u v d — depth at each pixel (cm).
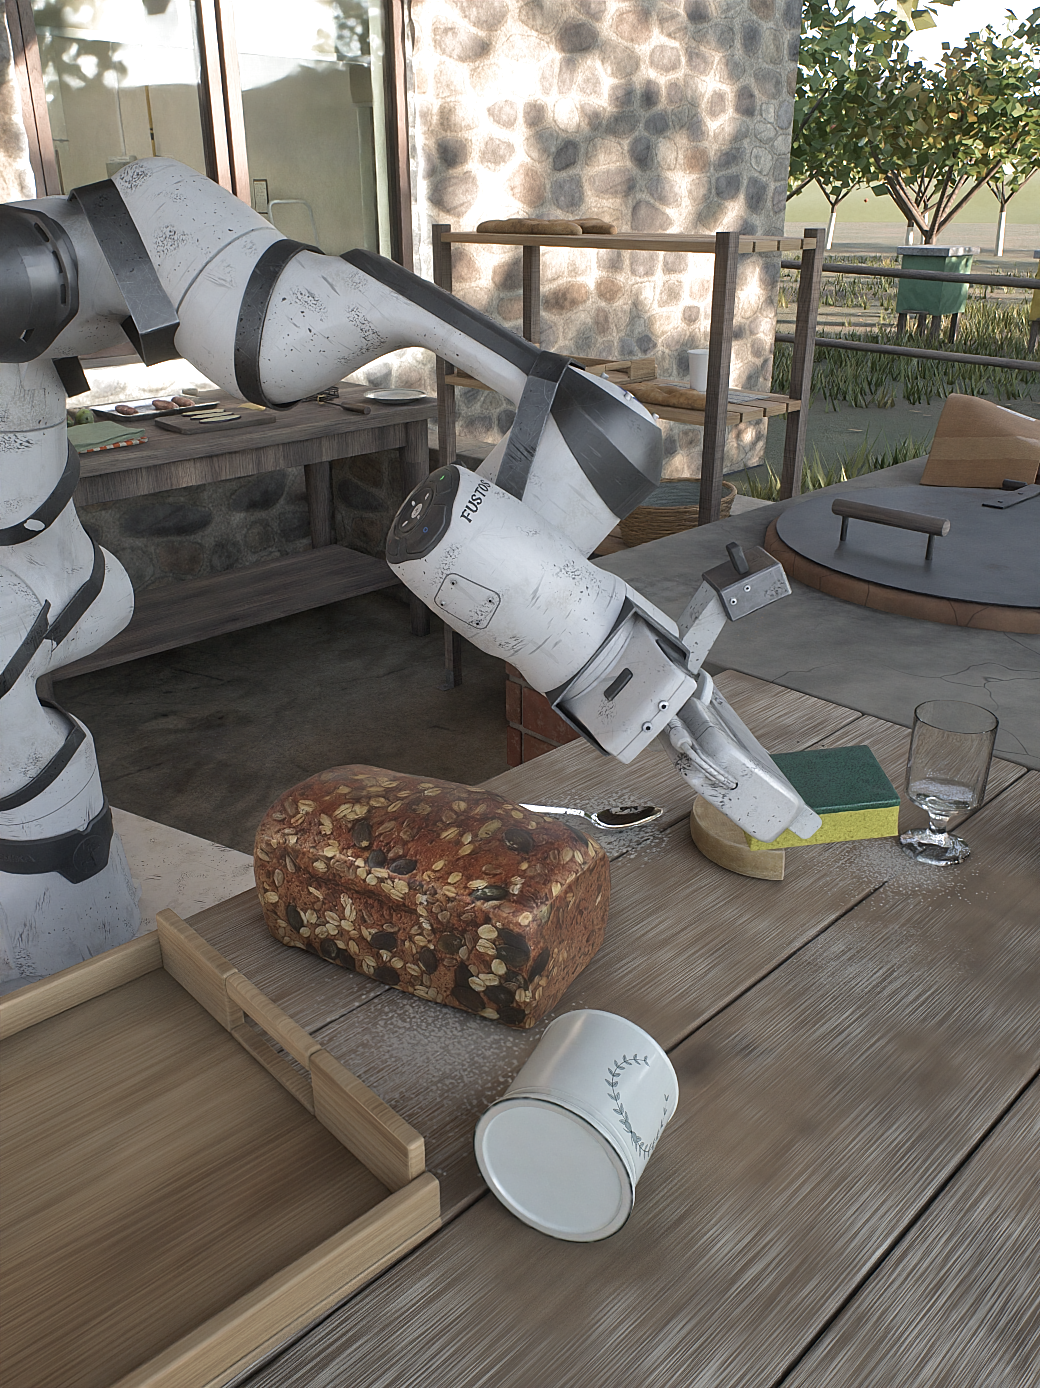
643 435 71.9
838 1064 74.5
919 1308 58.2
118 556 367.4
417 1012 79.3
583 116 452.2
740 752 65.8
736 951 85.6
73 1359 54.9
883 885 93.8
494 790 108.6
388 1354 55.9
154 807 271.0
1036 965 84.0
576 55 440.7
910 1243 61.8
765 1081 73.1
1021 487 205.5
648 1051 64.4
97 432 288.1
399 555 66.5
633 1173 59.5
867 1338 56.7
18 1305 57.5
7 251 74.5
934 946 86.1
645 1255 61.1
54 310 77.0
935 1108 70.9
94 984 79.0
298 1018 78.7
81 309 79.4
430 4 391.0
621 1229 62.7
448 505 64.9
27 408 89.2
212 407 331.9
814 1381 54.6
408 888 76.5
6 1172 65.4
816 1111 70.7
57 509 95.3
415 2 386.0
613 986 81.8
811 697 128.5
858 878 94.6
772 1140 68.5
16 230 74.9
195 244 74.1
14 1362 54.7
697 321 539.1
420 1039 76.7
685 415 248.7
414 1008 79.6
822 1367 55.3
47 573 99.2
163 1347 55.4
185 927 78.9
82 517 355.7
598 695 67.8
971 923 88.8
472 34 404.4
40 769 102.5
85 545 100.9
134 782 282.5
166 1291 58.3
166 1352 52.3
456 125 410.7
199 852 129.1
